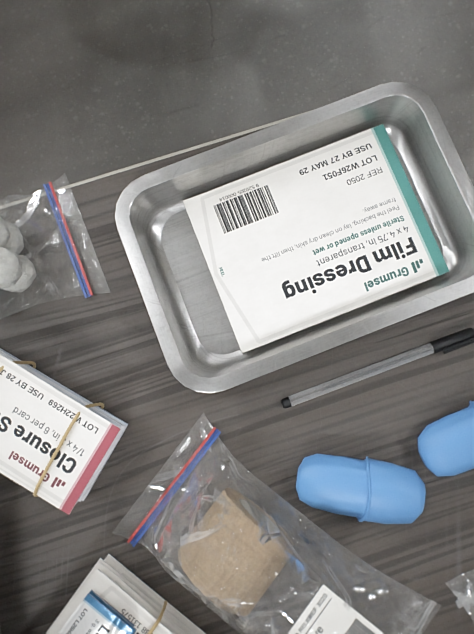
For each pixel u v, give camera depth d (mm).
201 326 388
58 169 1185
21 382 344
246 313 378
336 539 370
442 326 387
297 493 375
